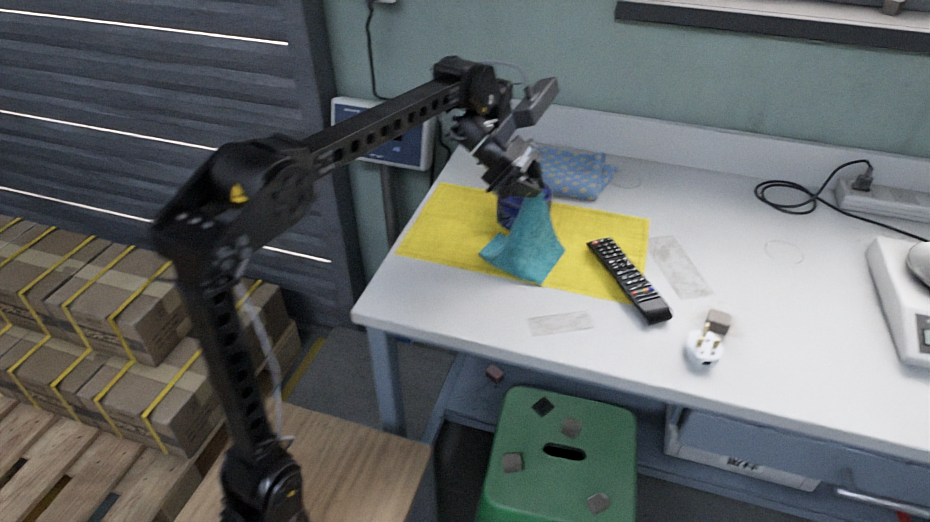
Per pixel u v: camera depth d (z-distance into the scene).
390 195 1.453
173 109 1.509
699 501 1.459
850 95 1.045
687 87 1.128
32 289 1.396
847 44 0.997
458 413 1.470
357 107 1.316
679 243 1.008
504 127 0.858
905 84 1.006
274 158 0.517
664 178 1.171
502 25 1.164
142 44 1.405
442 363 1.666
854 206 1.073
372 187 1.543
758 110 1.113
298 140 0.565
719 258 0.977
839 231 1.037
